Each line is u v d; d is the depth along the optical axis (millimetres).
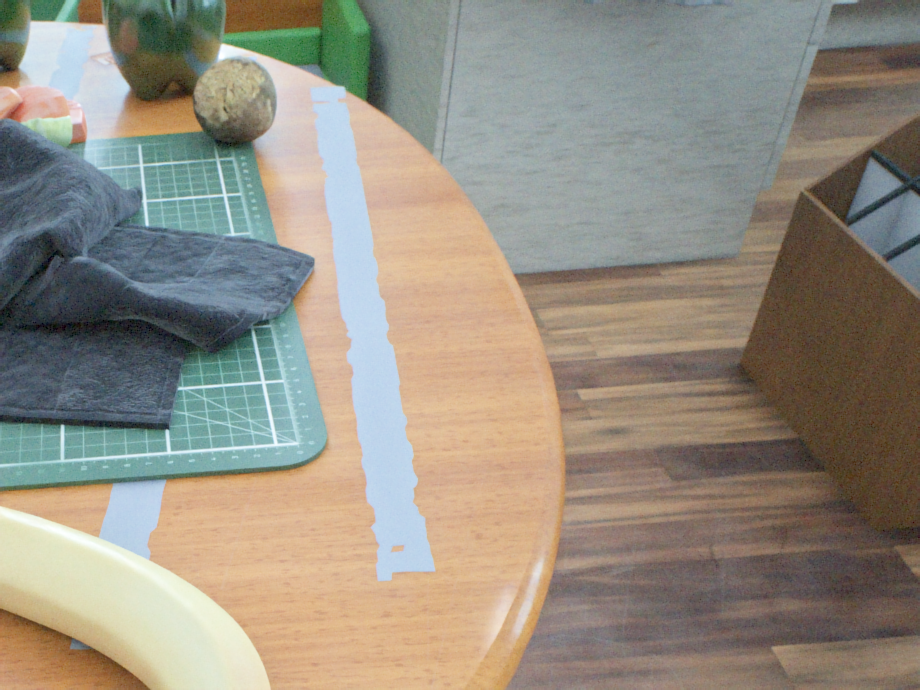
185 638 410
